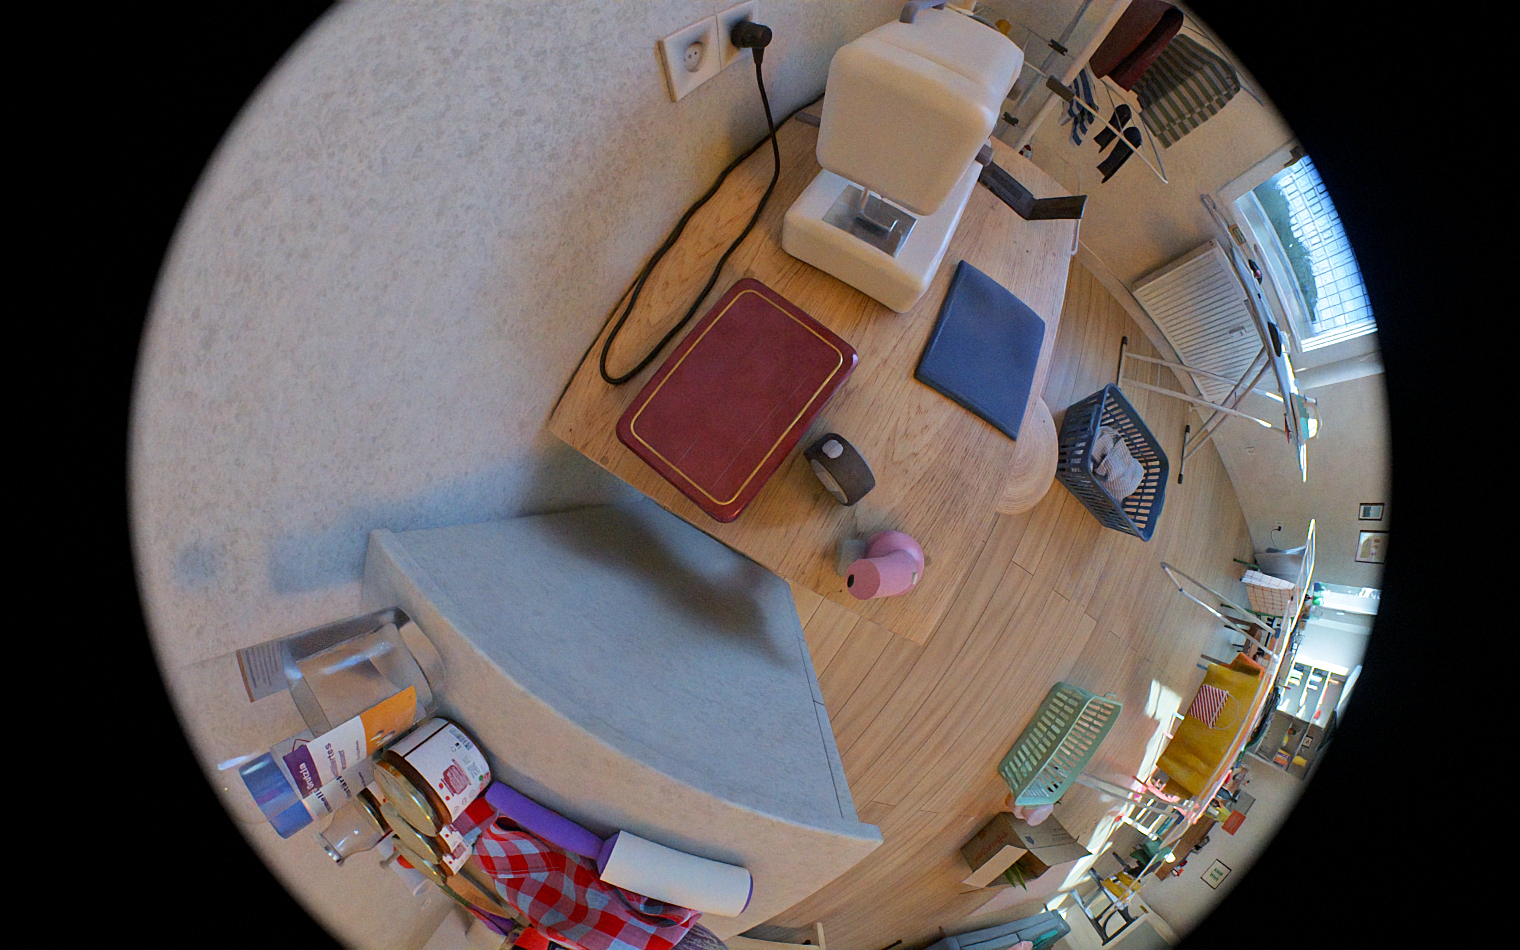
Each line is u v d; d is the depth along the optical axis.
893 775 1.089
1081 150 0.666
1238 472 1.023
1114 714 0.866
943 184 0.192
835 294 0.395
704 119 0.298
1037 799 0.860
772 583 0.902
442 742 0.145
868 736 1.098
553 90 0.137
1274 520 0.764
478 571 0.266
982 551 1.122
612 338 0.390
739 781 0.210
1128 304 1.118
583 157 0.215
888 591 0.267
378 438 0.180
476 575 0.259
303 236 0.053
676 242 0.399
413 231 0.128
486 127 0.120
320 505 0.135
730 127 0.347
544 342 0.331
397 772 0.095
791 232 0.338
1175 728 1.053
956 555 0.384
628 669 0.283
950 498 0.387
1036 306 0.396
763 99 0.292
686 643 0.389
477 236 0.181
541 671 0.214
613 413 0.391
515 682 0.180
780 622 0.639
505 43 0.074
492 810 0.144
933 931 1.002
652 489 0.388
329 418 0.127
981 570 1.120
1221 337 0.654
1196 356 0.872
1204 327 0.723
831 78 0.146
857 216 0.314
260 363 0.058
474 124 0.111
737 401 0.322
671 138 0.284
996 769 1.083
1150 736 1.061
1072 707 0.912
